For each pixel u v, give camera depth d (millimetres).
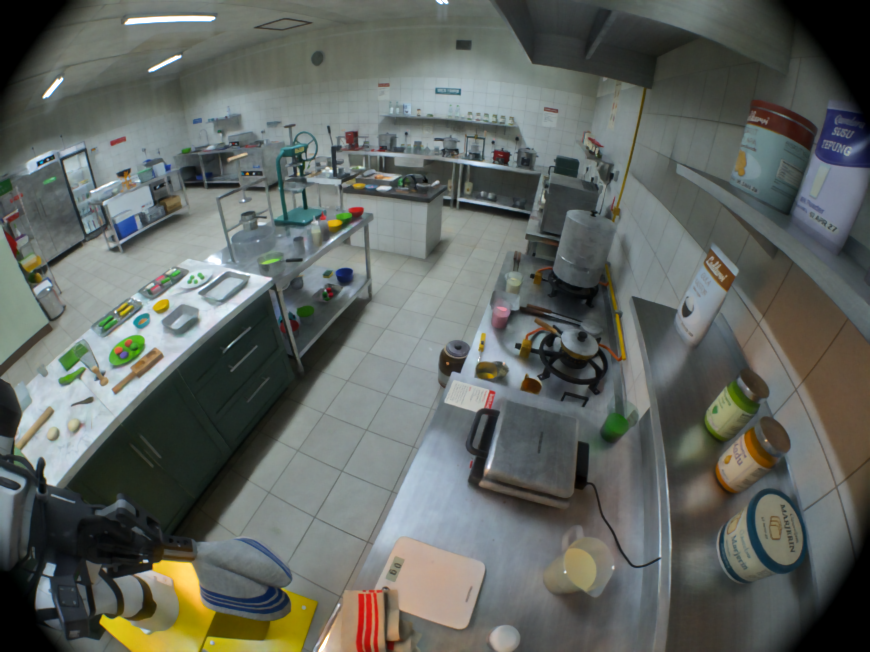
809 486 260
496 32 3513
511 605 581
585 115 3842
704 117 774
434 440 935
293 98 5064
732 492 327
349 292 2663
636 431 953
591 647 480
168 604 508
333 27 4038
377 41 4058
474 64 3919
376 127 5019
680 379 514
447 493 808
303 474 1647
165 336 1217
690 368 537
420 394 2136
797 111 328
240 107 5453
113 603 351
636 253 1469
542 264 2207
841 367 255
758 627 174
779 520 221
